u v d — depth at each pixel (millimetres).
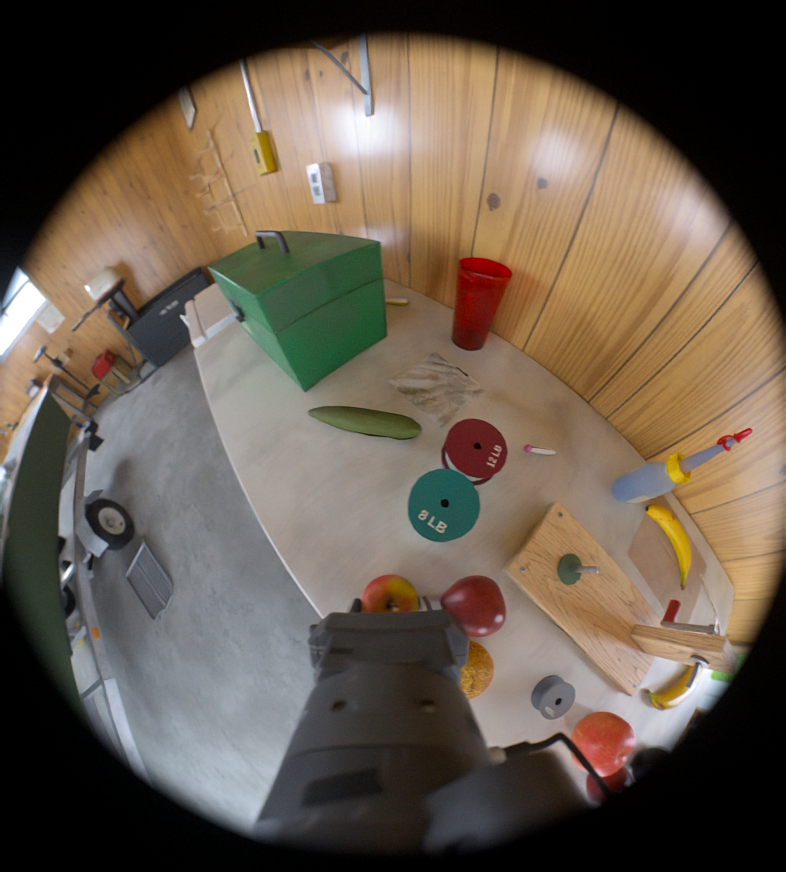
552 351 346
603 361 273
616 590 187
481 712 157
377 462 307
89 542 671
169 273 1699
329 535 266
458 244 336
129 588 881
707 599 142
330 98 169
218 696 654
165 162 719
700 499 196
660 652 110
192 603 897
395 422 286
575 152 99
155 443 1411
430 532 232
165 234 1335
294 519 276
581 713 129
